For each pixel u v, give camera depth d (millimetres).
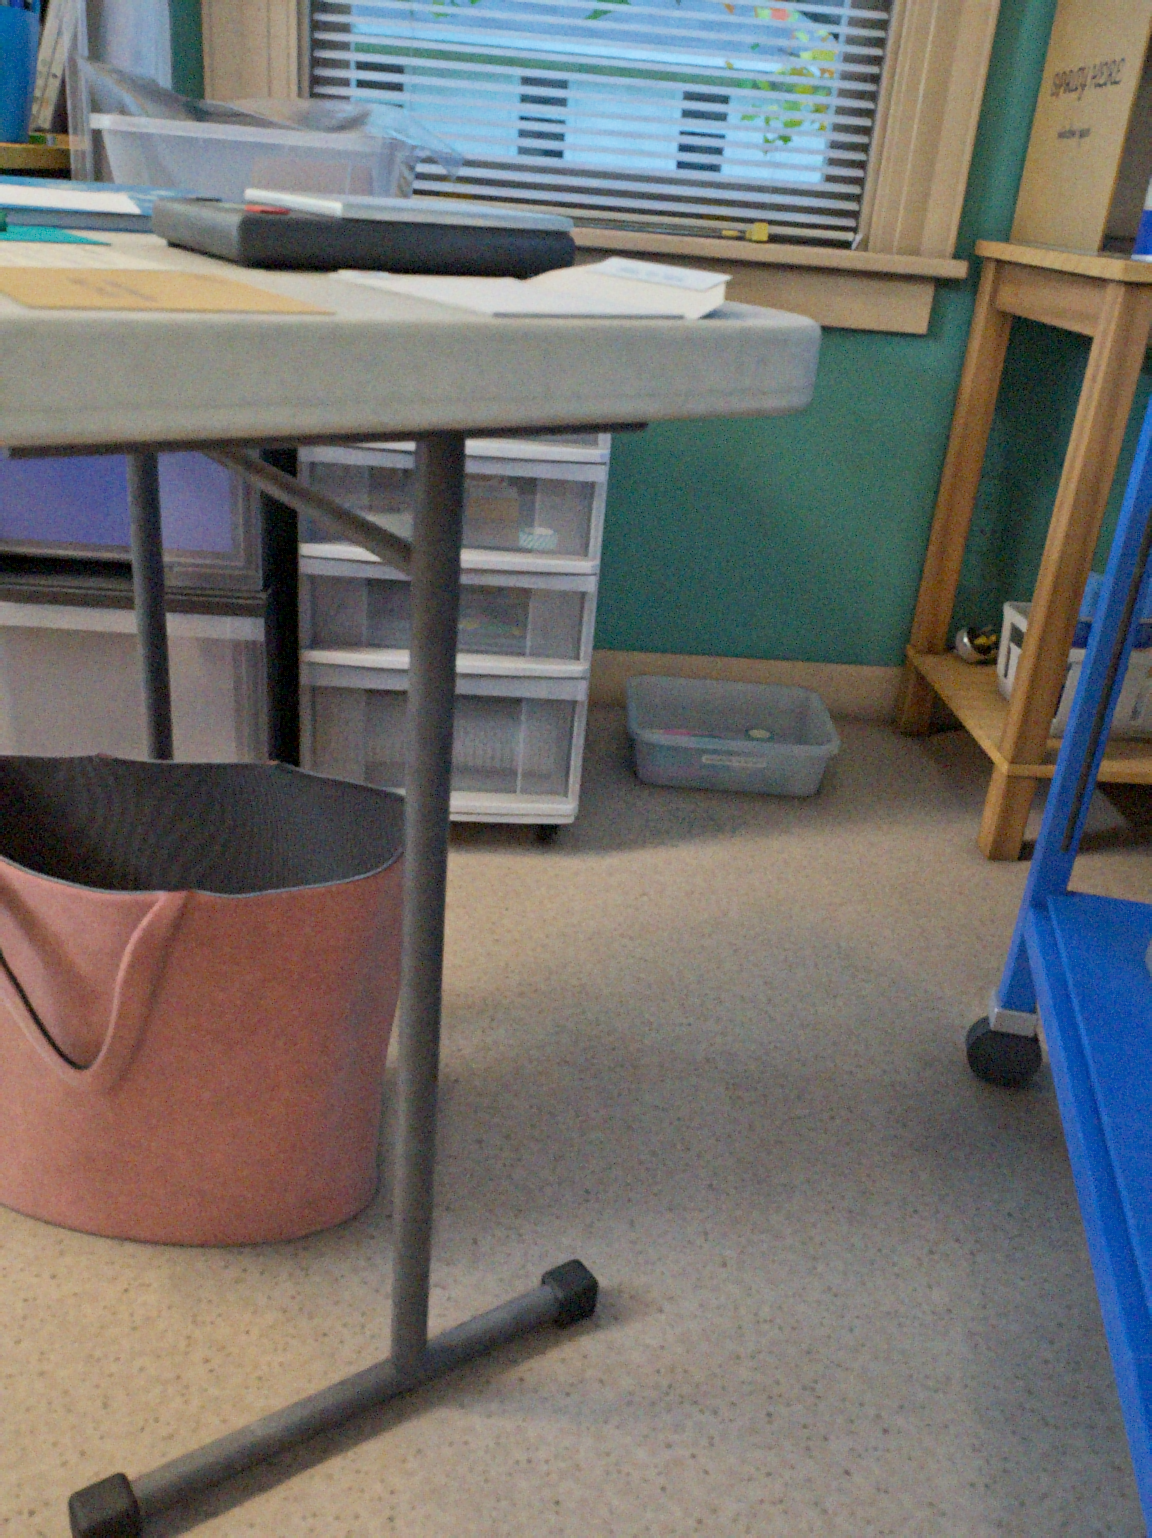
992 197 1817
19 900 863
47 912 860
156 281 546
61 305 444
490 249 707
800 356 622
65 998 891
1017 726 1623
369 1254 1004
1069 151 1604
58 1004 896
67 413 442
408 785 698
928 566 1987
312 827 1024
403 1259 833
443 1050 1243
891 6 1739
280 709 1548
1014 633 1866
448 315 525
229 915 863
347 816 1003
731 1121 1182
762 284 1838
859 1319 985
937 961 1462
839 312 1858
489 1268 1001
